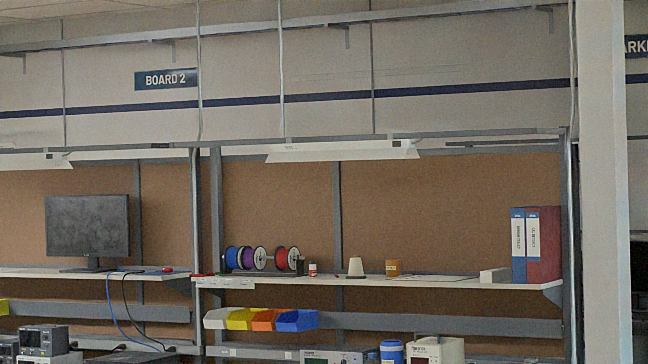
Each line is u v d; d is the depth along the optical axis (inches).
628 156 332.97
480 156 222.22
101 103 416.16
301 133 380.19
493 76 350.51
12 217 274.39
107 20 414.22
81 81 419.95
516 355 218.54
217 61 394.02
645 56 330.13
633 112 332.08
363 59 369.67
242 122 390.12
